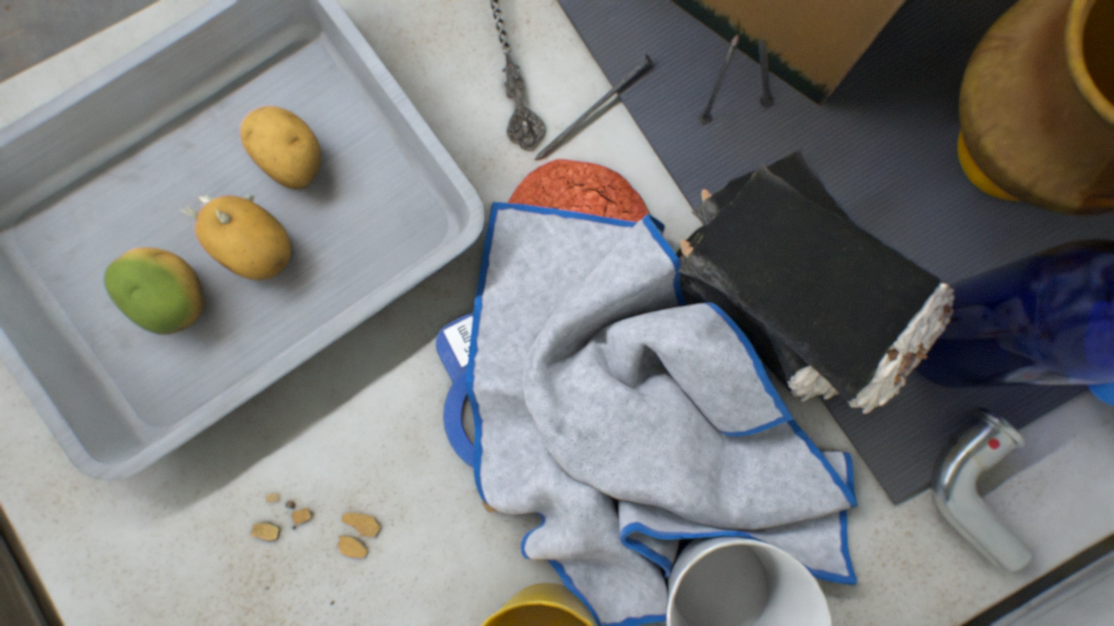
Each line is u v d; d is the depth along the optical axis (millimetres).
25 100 479
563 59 477
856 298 343
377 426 451
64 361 443
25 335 432
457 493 445
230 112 473
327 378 455
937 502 425
